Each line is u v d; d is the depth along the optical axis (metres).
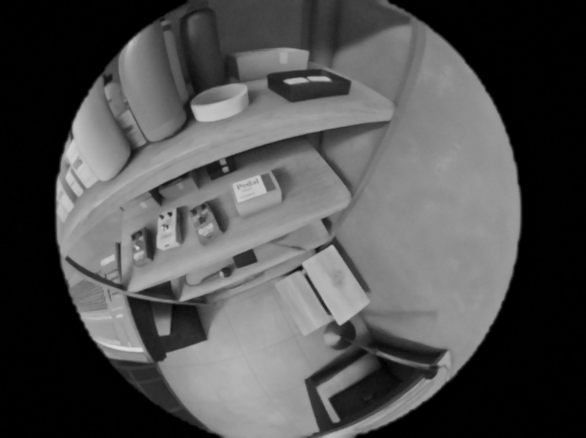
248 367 0.866
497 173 0.138
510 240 0.103
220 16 0.202
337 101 0.238
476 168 0.200
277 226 0.498
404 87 0.204
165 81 0.124
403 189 0.451
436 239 0.374
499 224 0.153
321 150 0.824
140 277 0.392
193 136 0.185
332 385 0.710
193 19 0.107
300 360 0.909
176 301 0.643
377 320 0.841
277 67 0.293
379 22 0.192
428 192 0.365
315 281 0.807
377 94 0.283
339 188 0.574
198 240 0.427
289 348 0.958
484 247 0.208
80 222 0.119
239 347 0.946
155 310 1.009
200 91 0.249
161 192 0.485
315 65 0.393
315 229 0.888
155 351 0.399
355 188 0.534
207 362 0.851
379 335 0.855
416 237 0.452
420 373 0.311
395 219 0.526
